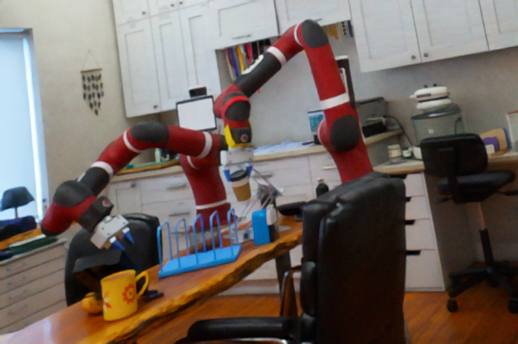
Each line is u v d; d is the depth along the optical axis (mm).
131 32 5584
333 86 2492
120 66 5666
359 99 5022
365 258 1986
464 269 4008
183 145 2680
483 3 4197
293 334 2250
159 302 1967
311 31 2525
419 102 4361
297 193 4508
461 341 3326
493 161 3909
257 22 4985
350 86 2731
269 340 1856
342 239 1881
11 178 4787
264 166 4639
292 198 4533
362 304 1974
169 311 1928
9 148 4813
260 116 5436
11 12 4932
